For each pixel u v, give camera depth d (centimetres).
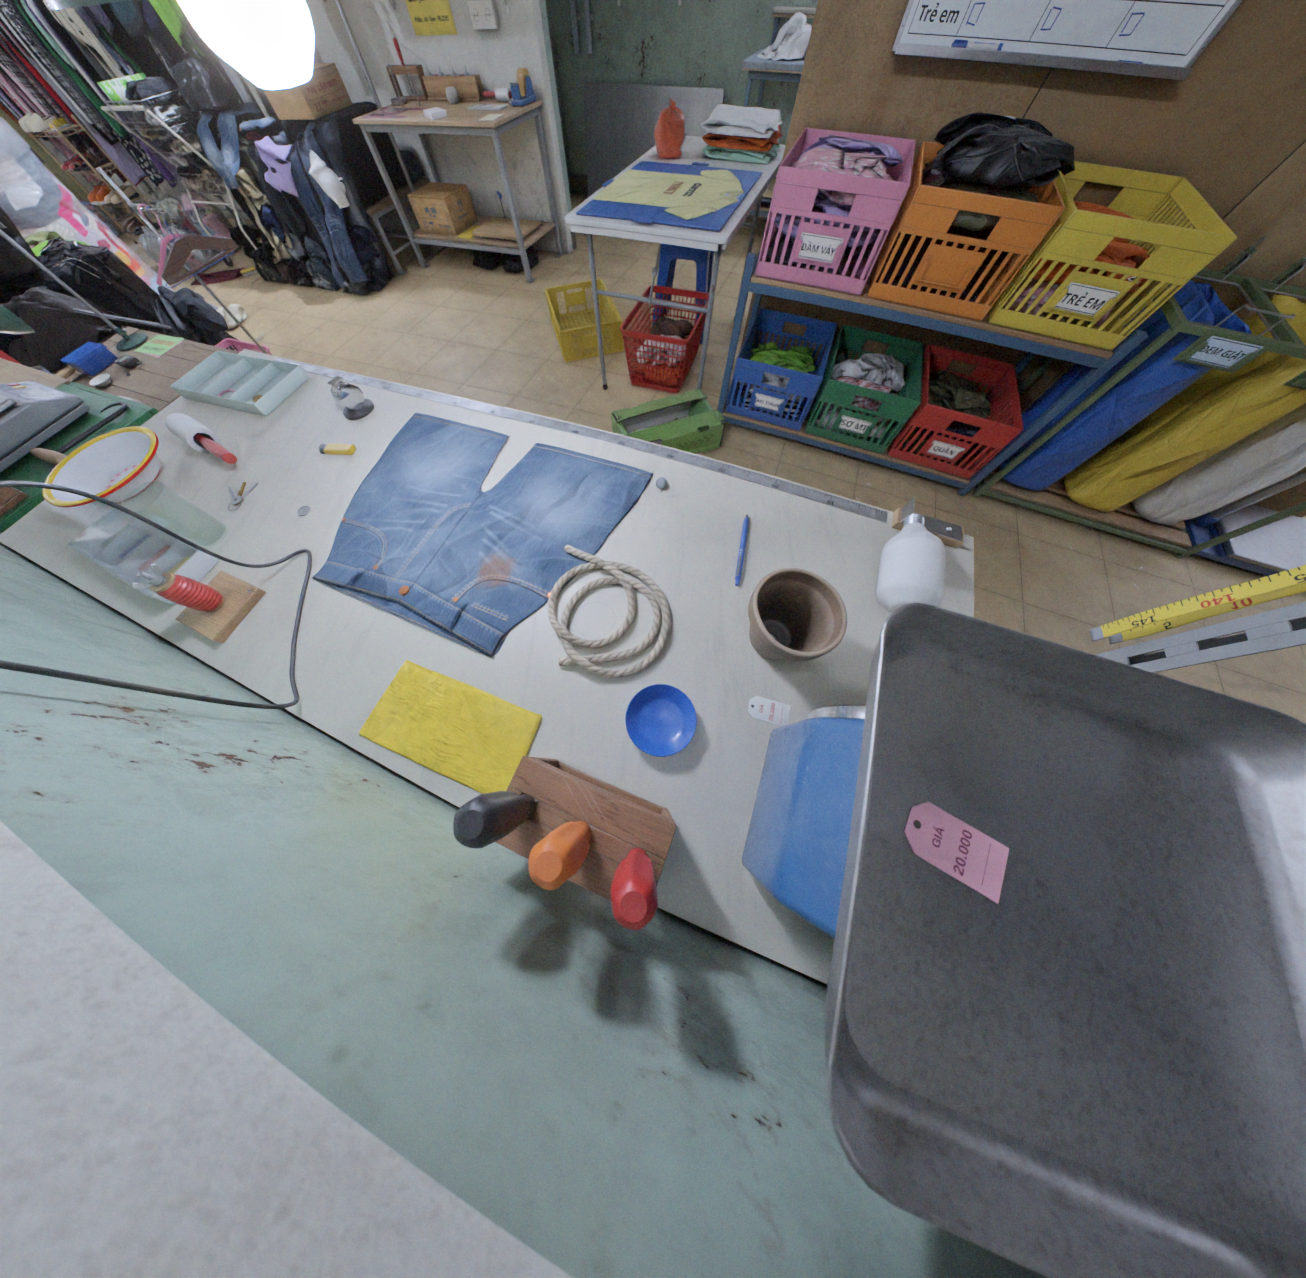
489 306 237.2
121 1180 6.9
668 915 36.0
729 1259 10.0
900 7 89.4
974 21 86.7
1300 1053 13.6
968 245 94.7
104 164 272.6
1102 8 79.1
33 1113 7.2
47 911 11.0
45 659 27.6
